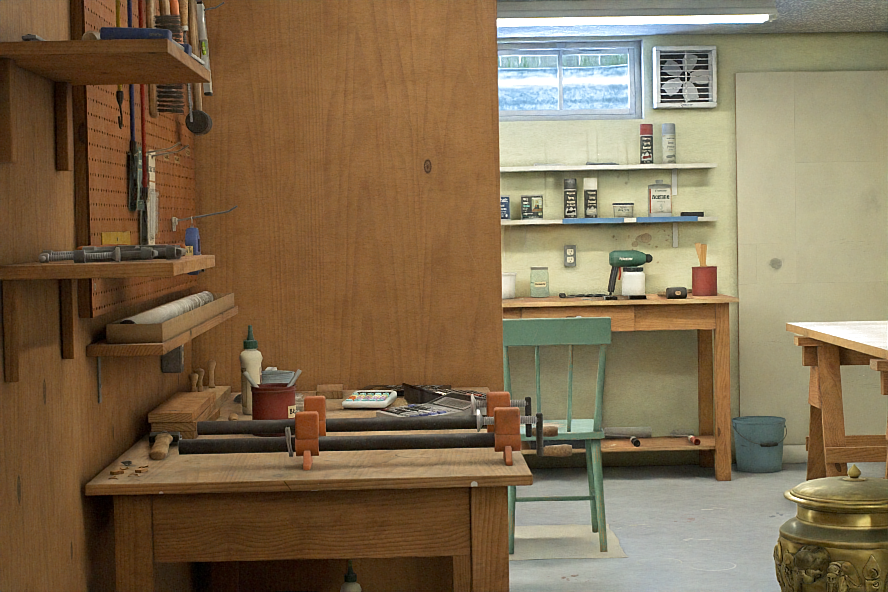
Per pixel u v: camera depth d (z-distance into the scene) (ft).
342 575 14.365
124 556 9.407
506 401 10.616
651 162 27.183
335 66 14.185
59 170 8.791
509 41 27.452
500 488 9.449
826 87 27.513
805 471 26.793
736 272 27.710
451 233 14.270
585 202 27.210
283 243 14.235
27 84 8.159
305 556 9.454
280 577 14.351
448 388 13.765
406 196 14.247
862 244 27.635
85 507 9.402
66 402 8.942
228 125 14.181
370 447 9.745
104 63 7.848
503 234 27.579
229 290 14.239
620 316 25.789
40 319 8.347
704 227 27.665
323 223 14.237
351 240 14.249
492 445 9.766
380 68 14.196
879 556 14.298
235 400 13.305
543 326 20.399
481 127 14.240
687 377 27.759
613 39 27.497
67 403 8.968
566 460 27.761
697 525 22.329
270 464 9.899
